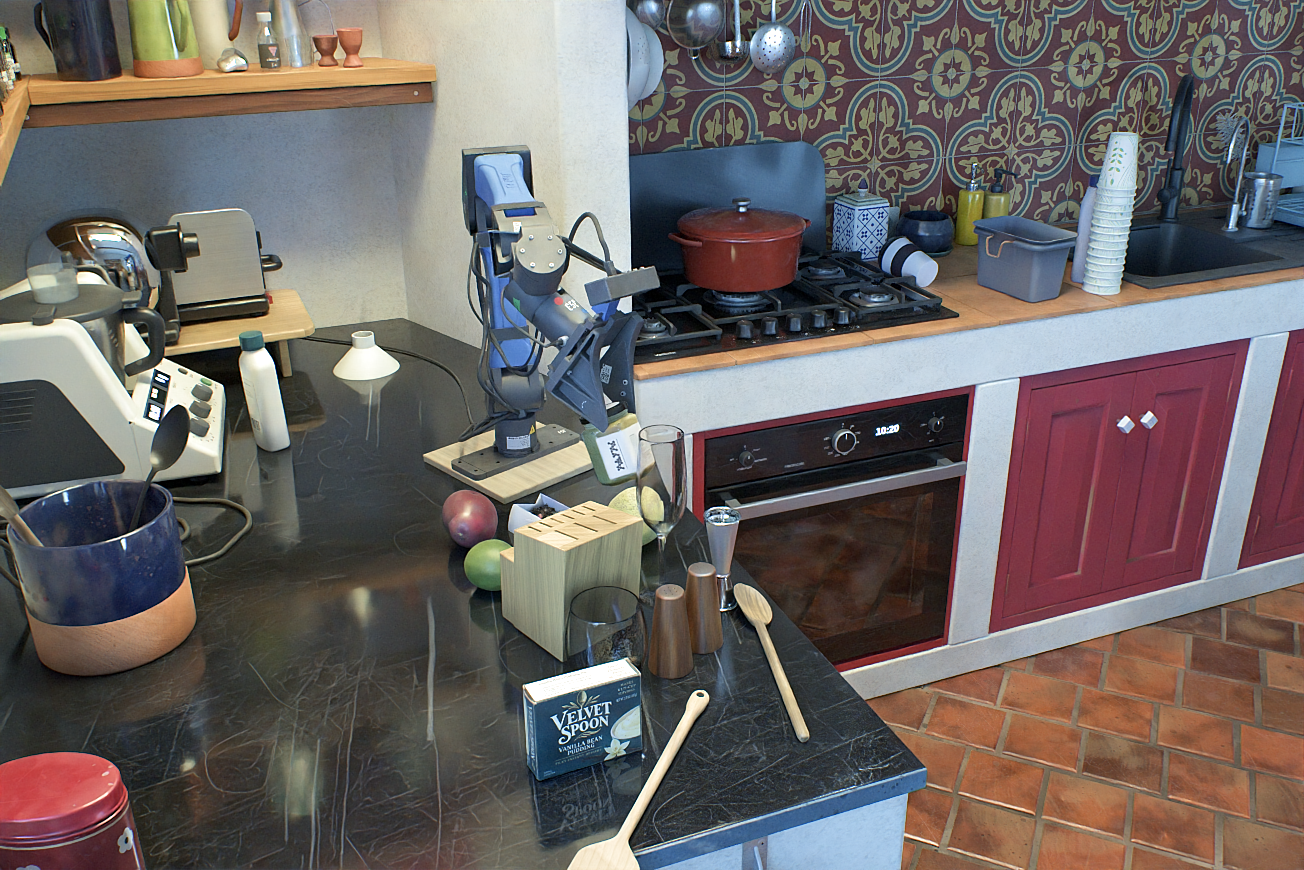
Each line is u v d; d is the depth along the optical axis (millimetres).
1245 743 2462
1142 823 2248
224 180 2186
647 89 2042
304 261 2296
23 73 2004
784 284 2397
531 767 1106
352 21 2165
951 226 2764
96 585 1222
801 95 2659
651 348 2195
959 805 2304
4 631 1347
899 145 2802
